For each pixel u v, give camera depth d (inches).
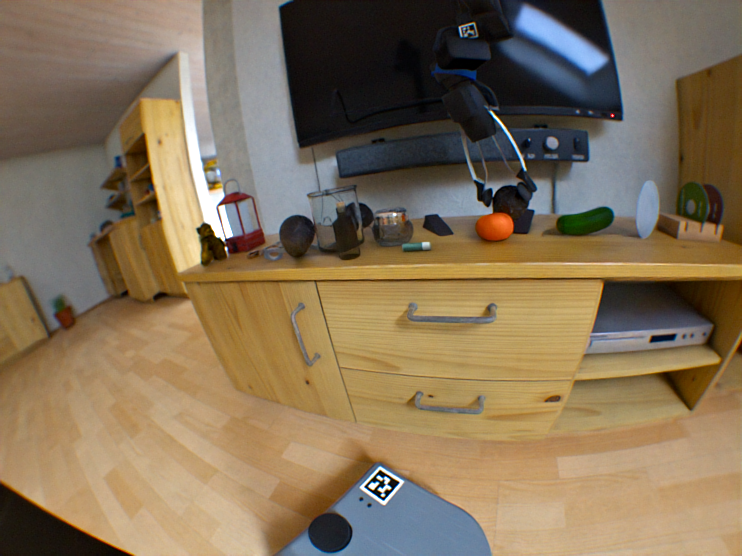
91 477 15.76
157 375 38.64
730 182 8.96
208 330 26.72
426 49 19.50
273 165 33.74
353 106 24.51
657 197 12.28
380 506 13.49
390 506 13.40
